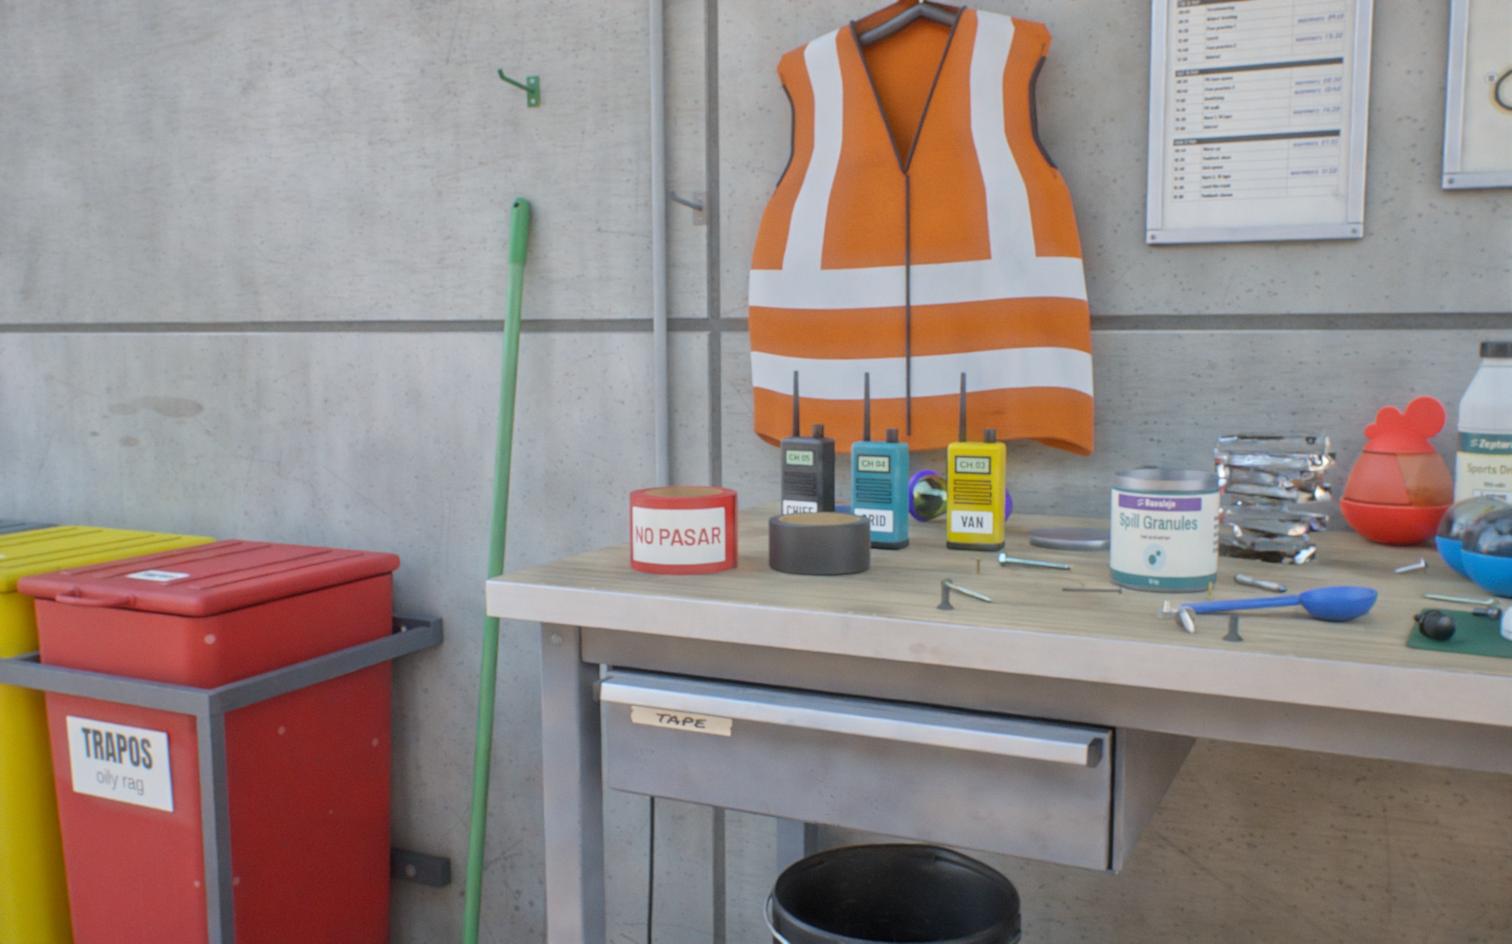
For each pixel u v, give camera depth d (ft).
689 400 6.479
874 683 4.000
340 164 7.250
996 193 5.514
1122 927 5.830
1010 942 4.790
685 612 4.072
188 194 7.753
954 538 4.875
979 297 5.615
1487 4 4.872
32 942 6.891
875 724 3.908
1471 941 5.237
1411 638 3.471
